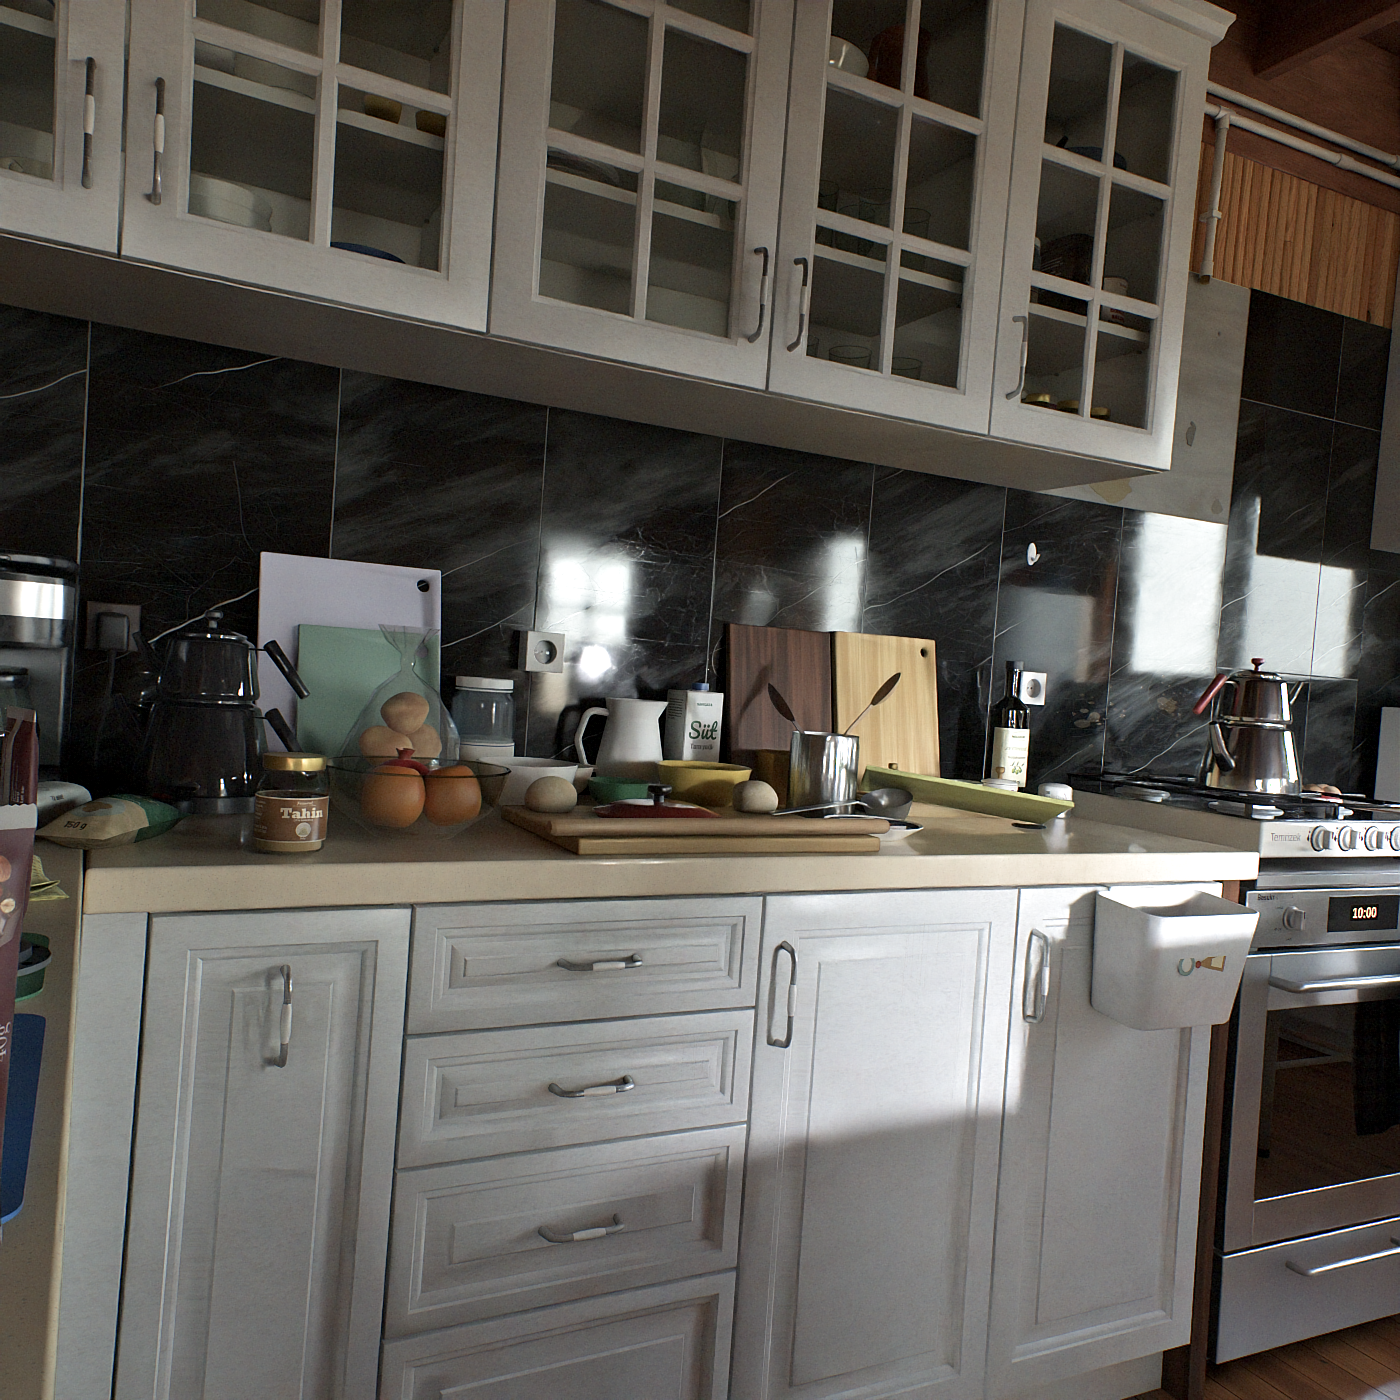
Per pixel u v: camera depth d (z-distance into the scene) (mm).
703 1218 1480
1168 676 2638
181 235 1362
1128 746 2593
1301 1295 2012
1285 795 2072
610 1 1592
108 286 1456
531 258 1554
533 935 1353
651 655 2042
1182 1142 1871
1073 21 1961
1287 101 2701
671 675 2062
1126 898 1771
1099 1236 1795
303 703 1707
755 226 1705
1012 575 2411
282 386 1740
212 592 1711
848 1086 1562
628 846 1395
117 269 1385
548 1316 1379
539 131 1549
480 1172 1330
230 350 1705
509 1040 1337
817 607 2196
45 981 754
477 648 1897
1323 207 2789
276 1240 1232
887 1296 1612
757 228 1707
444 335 1553
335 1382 1273
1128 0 2005
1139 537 2571
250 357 1718
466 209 1511
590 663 1990
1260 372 2716
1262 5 2636
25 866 421
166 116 1349
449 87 1499
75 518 1627
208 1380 1210
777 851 1493
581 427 1958
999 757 2283
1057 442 1997
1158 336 2094
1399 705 3025
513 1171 1348
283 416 1742
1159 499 2595
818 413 1847
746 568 2120
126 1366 1174
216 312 1531
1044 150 1948
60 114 1305
